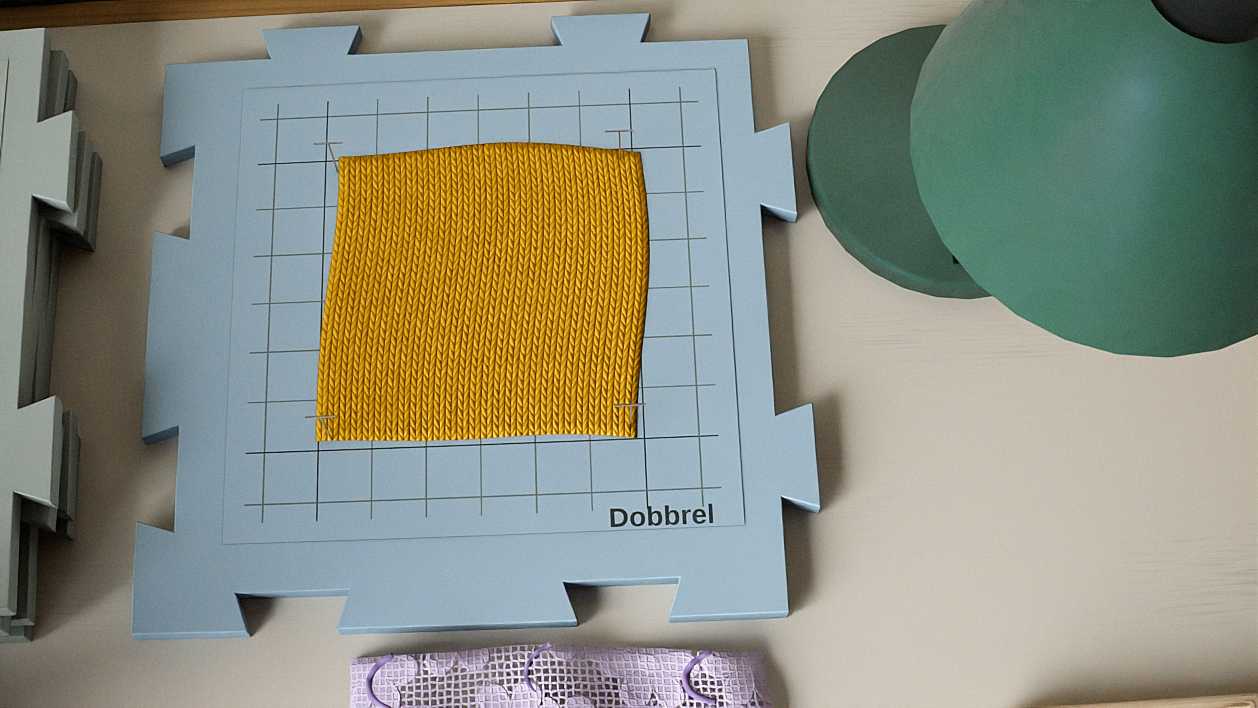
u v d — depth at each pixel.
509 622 0.844
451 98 0.945
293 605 0.859
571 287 0.905
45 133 0.899
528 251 0.912
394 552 0.856
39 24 0.978
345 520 0.861
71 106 0.952
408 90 0.947
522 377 0.888
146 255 0.926
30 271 0.877
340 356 0.892
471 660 0.835
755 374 0.889
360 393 0.885
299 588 0.849
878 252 0.909
